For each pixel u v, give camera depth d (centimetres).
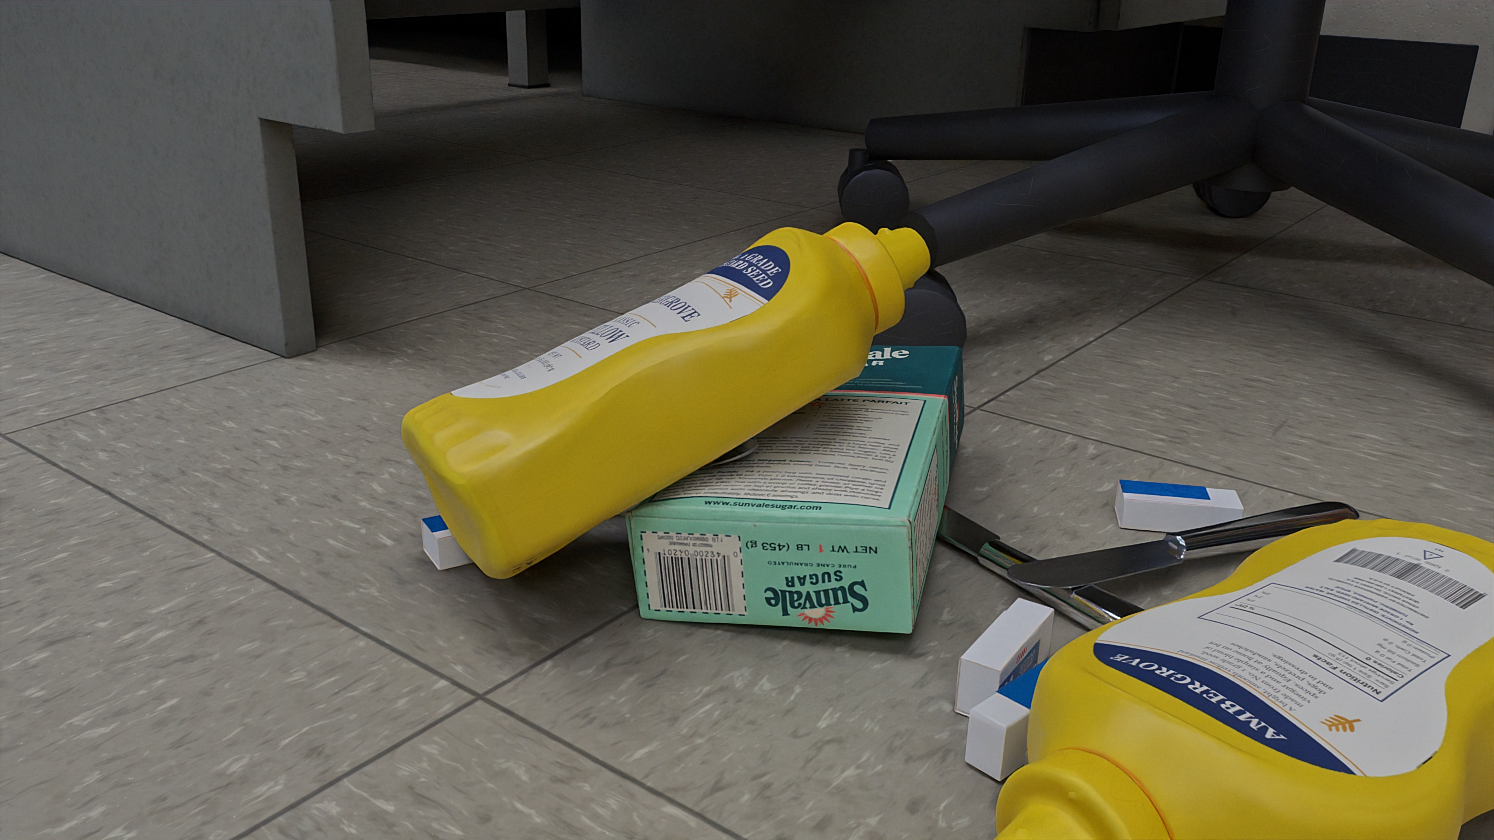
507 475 35.9
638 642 39.8
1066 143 80.0
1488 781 29.5
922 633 40.6
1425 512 49.8
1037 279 80.9
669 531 39.7
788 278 40.4
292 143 61.1
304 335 64.3
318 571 43.6
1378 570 33.6
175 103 63.5
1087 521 48.4
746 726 35.8
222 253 64.8
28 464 51.3
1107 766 26.5
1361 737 27.1
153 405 57.6
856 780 33.7
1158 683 28.5
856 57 130.7
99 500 48.4
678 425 38.7
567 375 38.7
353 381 61.0
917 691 37.6
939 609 42.1
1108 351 67.7
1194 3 128.3
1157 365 65.7
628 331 40.4
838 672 38.4
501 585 43.0
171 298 69.4
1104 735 27.2
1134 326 71.9
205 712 35.9
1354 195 64.9
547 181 106.8
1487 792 29.8
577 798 32.7
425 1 140.6
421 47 206.1
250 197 61.7
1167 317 73.7
